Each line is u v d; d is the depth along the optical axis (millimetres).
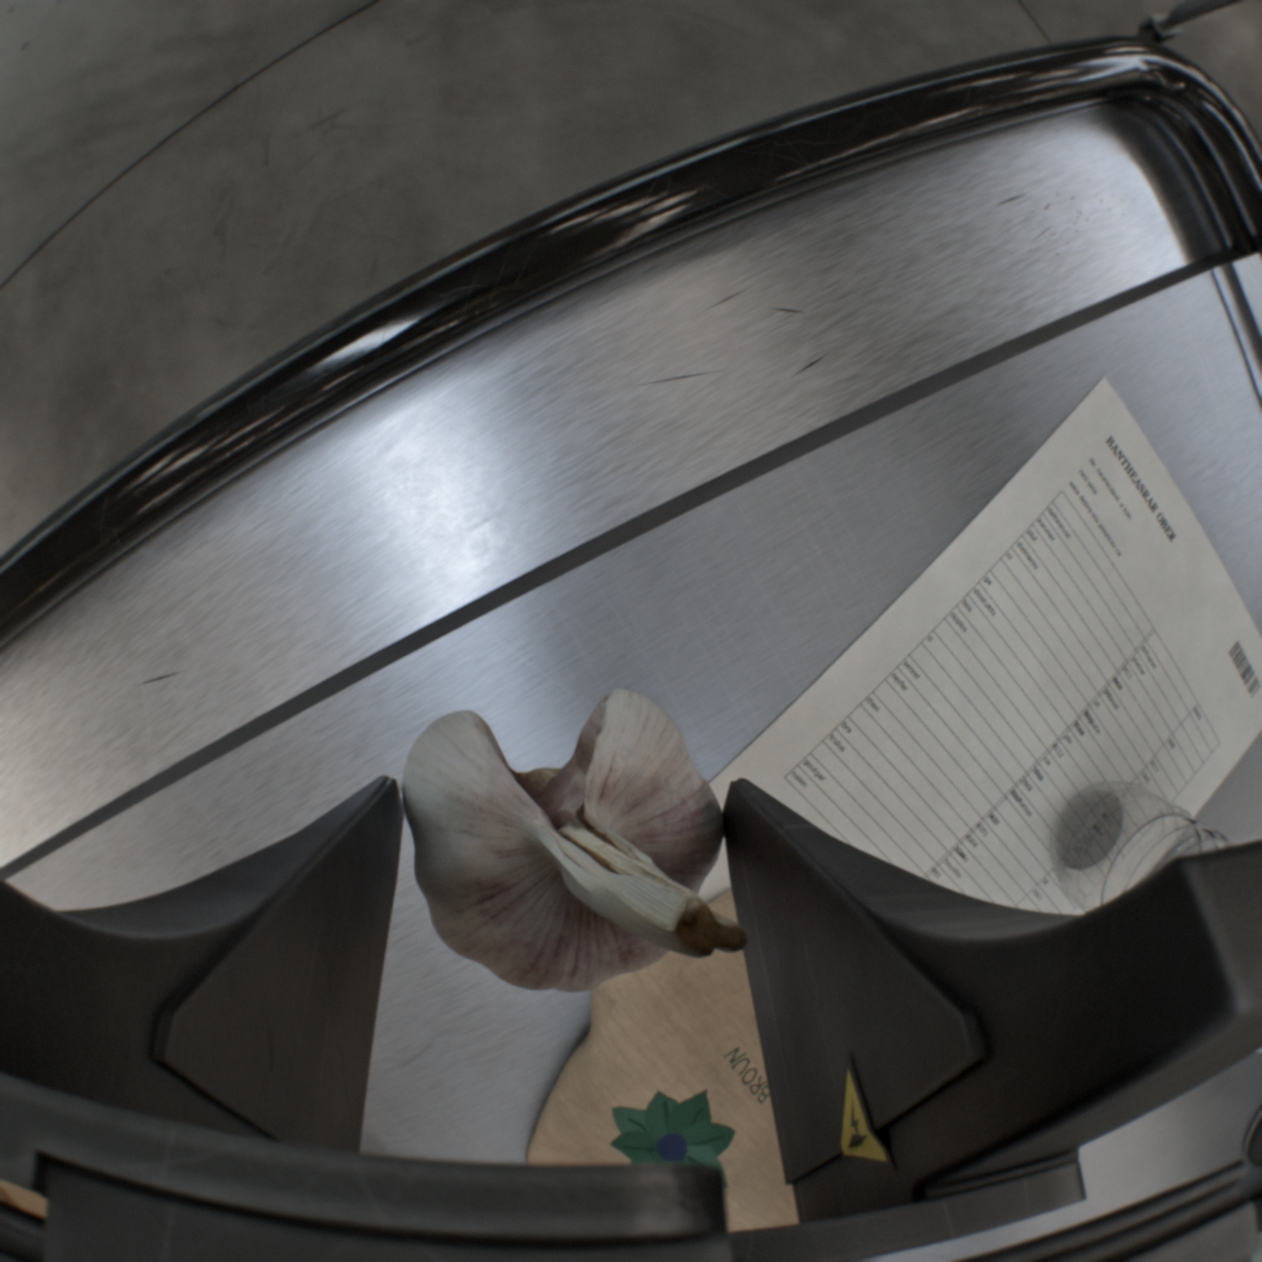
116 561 322
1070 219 334
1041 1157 68
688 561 336
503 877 132
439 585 344
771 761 350
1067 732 358
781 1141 112
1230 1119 424
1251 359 334
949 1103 64
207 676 344
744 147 278
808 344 338
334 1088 98
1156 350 333
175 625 339
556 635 337
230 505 333
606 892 118
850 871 98
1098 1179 418
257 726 342
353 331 281
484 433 336
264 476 332
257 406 282
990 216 332
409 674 336
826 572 340
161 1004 56
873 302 336
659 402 338
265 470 332
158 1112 52
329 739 338
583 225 279
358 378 288
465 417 334
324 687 343
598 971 141
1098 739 360
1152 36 986
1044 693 354
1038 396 334
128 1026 50
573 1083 344
